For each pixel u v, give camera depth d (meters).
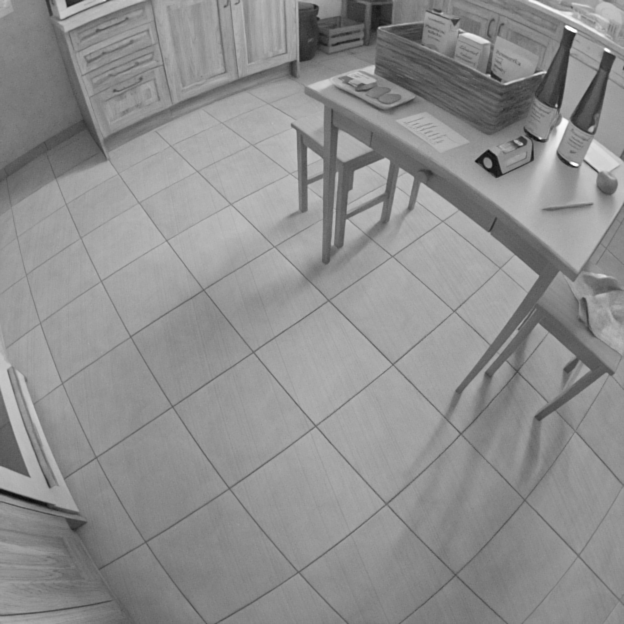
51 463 1.045
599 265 1.586
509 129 0.875
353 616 0.890
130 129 2.062
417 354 1.364
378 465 1.158
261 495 1.110
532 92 0.844
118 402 1.268
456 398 1.270
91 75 1.602
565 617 0.786
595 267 1.006
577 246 0.656
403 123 0.860
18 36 1.481
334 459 1.173
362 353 1.371
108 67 1.635
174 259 1.610
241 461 1.170
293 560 0.997
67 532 0.849
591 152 0.845
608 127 1.666
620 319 0.894
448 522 1.042
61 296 1.517
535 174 0.773
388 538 1.027
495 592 0.891
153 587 0.925
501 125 0.853
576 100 1.748
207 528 1.047
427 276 1.548
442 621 0.857
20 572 0.526
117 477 1.122
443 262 1.586
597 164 0.814
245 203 1.782
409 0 2.207
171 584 0.937
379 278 1.544
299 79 2.494
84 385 1.299
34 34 1.549
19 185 1.993
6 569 0.488
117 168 1.987
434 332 1.410
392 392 1.291
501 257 1.603
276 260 1.597
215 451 1.186
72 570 0.724
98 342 1.397
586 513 0.992
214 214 1.748
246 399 1.284
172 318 1.455
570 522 0.985
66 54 1.559
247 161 1.957
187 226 1.713
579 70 1.605
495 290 1.509
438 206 1.769
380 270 1.565
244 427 1.231
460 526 1.031
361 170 1.906
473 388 1.286
